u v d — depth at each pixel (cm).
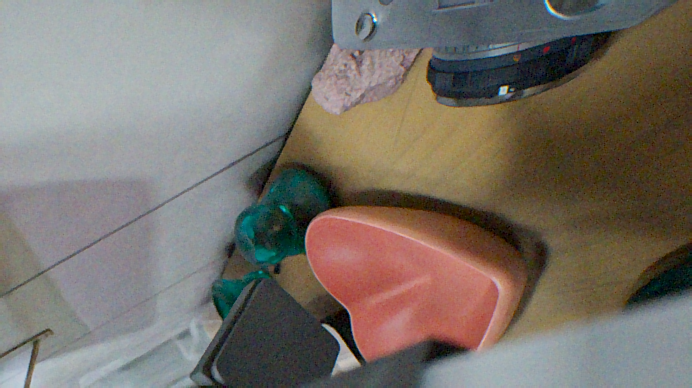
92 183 27.3
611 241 17.7
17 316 40.7
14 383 63.2
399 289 28.3
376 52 20.7
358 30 16.5
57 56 17.8
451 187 23.0
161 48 20.3
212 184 36.9
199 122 27.4
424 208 25.3
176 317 82.7
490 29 12.7
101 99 21.2
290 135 33.0
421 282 27.3
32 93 18.8
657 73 14.2
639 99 14.9
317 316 44.1
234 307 10.6
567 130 17.1
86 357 72.9
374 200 28.5
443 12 13.5
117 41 18.6
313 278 40.9
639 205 16.3
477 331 24.4
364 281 29.8
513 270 18.4
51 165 23.7
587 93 16.0
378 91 22.6
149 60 20.6
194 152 30.5
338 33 17.6
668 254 16.3
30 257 31.8
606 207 17.3
